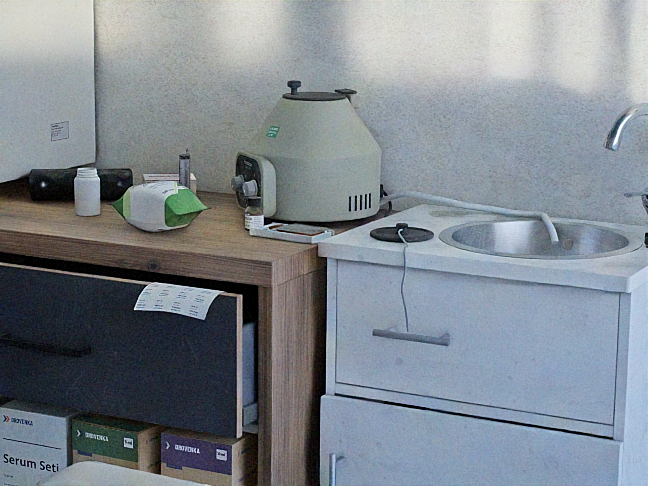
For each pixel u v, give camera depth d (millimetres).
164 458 2838
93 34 3400
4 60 3150
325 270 2859
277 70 3234
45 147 3294
